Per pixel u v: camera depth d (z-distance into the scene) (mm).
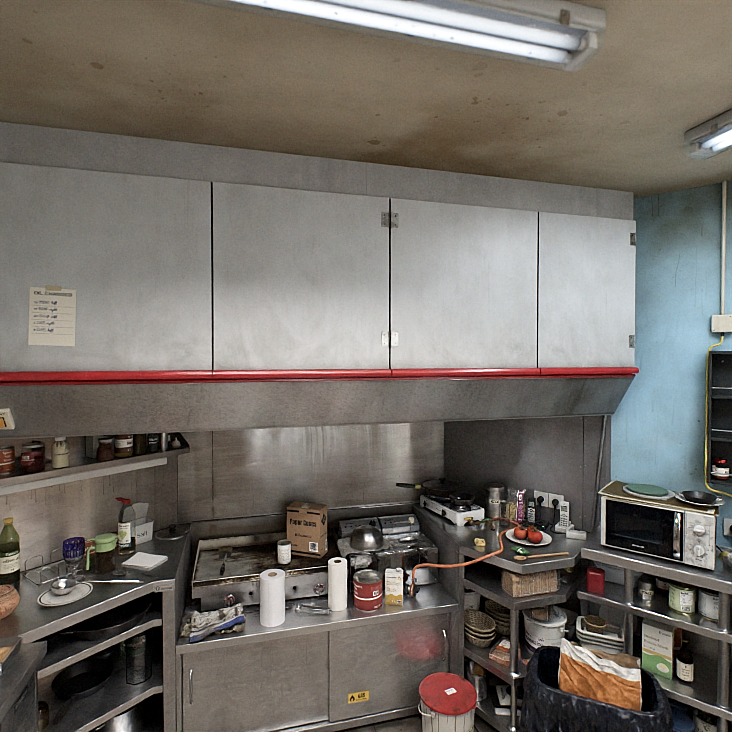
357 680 2390
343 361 2004
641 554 2250
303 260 1952
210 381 1862
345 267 1999
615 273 2361
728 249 2266
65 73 1399
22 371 1695
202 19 1175
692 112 1624
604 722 1845
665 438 2437
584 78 1425
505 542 2529
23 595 1970
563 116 1651
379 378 2044
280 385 1943
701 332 2336
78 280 1737
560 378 2288
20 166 1682
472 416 2284
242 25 1196
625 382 2407
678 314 2394
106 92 1499
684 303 2378
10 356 1685
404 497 3167
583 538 2557
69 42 1261
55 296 1718
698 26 1201
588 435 2666
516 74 1405
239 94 1511
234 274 1881
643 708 2036
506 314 2204
